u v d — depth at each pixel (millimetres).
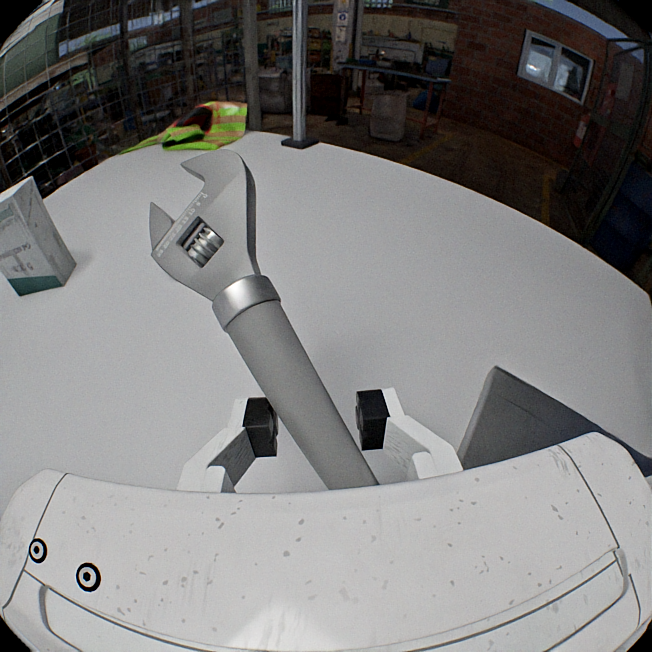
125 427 199
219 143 561
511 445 186
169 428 203
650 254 2115
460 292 305
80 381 218
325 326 269
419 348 258
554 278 337
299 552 51
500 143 3522
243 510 60
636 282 890
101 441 188
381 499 62
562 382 239
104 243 346
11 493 137
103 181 497
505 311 292
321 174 468
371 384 235
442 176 2310
